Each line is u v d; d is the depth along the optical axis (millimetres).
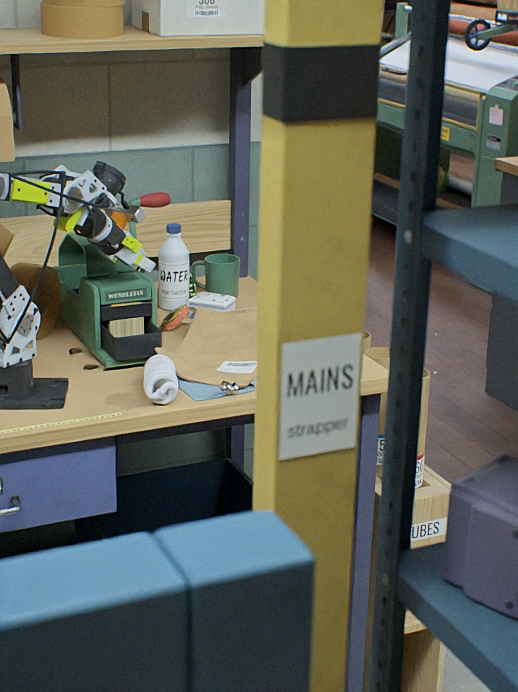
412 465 1171
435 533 2616
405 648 2883
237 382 2325
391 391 1123
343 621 1080
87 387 2309
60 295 2597
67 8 2430
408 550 1200
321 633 1074
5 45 2351
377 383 2385
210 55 2834
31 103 2699
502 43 6672
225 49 2845
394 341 1106
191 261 2988
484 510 1079
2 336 2167
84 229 2293
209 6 2520
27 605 693
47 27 2468
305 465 1007
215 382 2333
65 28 2445
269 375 977
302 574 753
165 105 2829
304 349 969
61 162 2771
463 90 5867
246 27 2566
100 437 2173
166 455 3140
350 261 960
